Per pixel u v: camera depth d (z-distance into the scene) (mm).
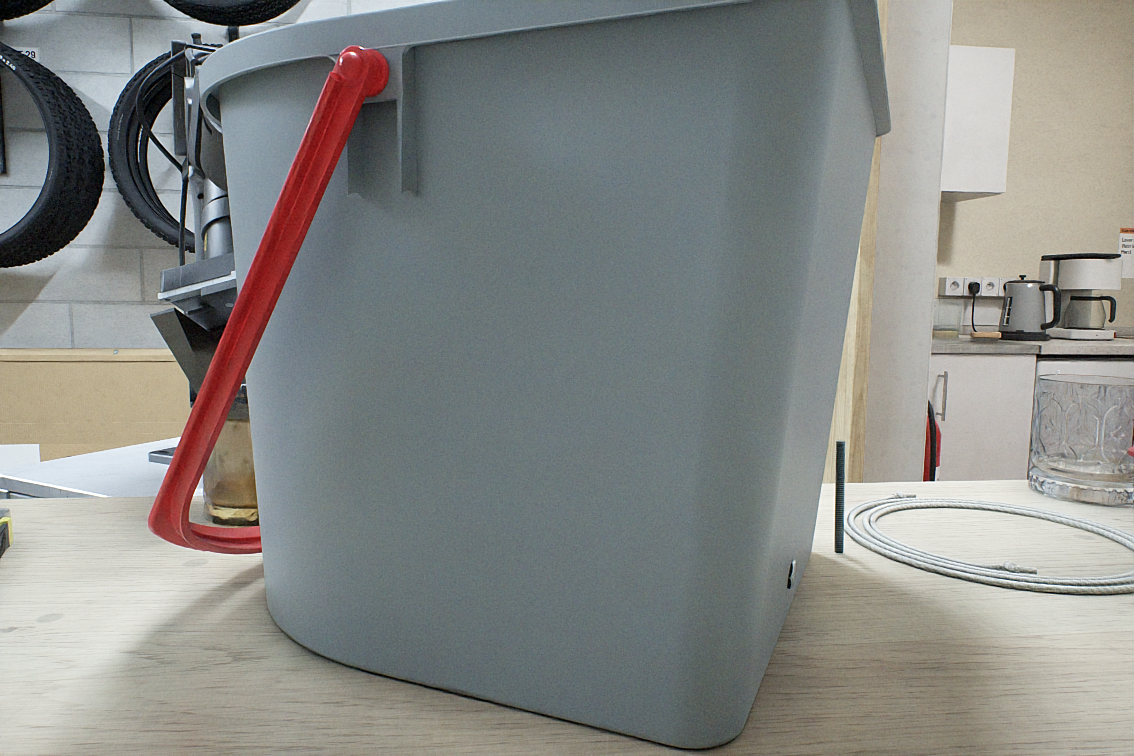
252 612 400
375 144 299
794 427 298
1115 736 297
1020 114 3213
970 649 368
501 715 306
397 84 282
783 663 352
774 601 328
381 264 305
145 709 307
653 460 272
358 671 340
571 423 282
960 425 2687
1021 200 3254
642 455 273
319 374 326
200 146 585
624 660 287
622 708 290
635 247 264
